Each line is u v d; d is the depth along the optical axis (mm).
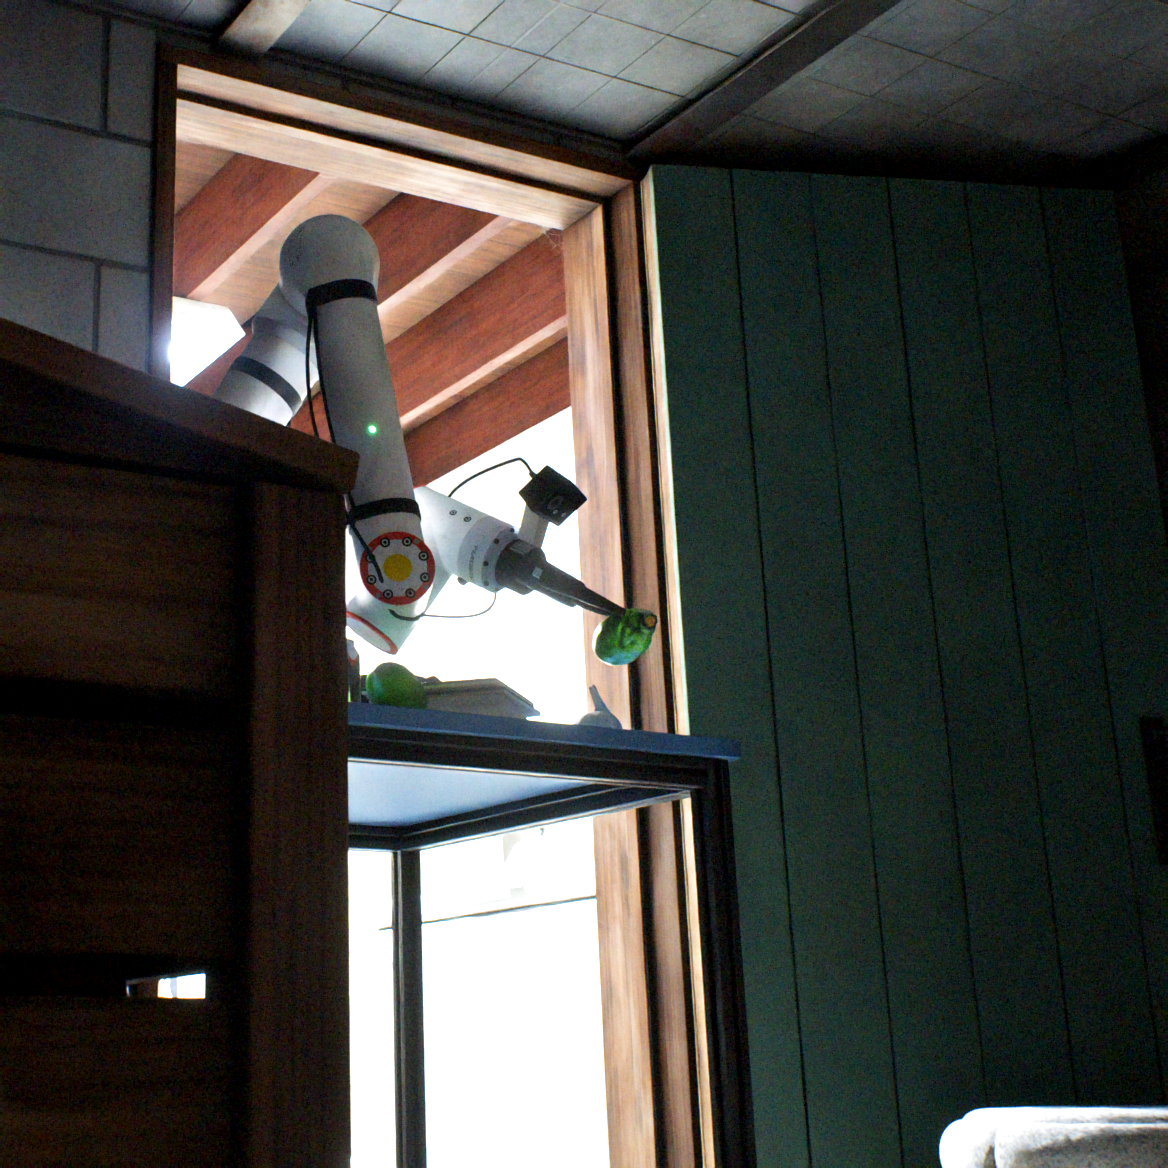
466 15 2806
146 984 2364
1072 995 2762
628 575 3010
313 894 721
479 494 5130
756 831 2768
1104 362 3099
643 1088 2787
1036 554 2974
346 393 1979
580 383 3222
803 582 2900
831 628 2884
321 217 2078
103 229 2654
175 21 2822
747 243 3070
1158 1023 2767
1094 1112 2116
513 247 4404
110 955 689
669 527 2933
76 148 2669
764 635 2865
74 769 701
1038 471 3020
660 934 2822
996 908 2785
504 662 4898
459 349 4616
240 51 2836
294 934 713
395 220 4123
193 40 2819
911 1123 2670
